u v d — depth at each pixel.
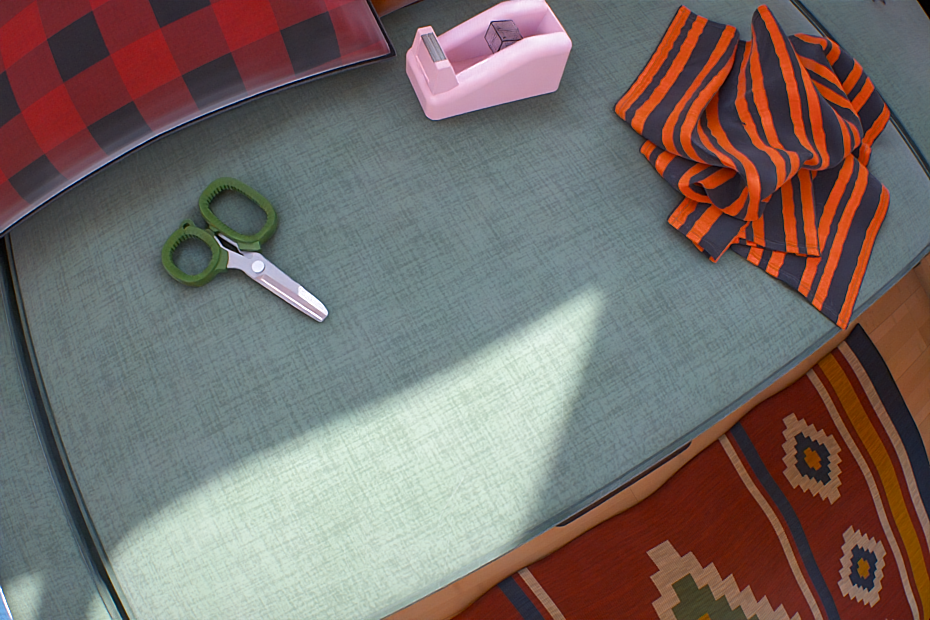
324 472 0.367
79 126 0.354
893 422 0.857
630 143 0.453
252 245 0.400
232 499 0.357
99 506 0.359
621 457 0.383
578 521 0.810
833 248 0.428
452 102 0.434
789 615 0.763
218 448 0.366
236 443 0.368
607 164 0.445
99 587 0.342
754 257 0.424
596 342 0.398
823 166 0.423
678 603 0.772
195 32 0.357
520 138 0.450
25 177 0.359
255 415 0.374
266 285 0.397
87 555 0.348
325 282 0.404
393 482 0.369
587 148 0.450
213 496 0.357
